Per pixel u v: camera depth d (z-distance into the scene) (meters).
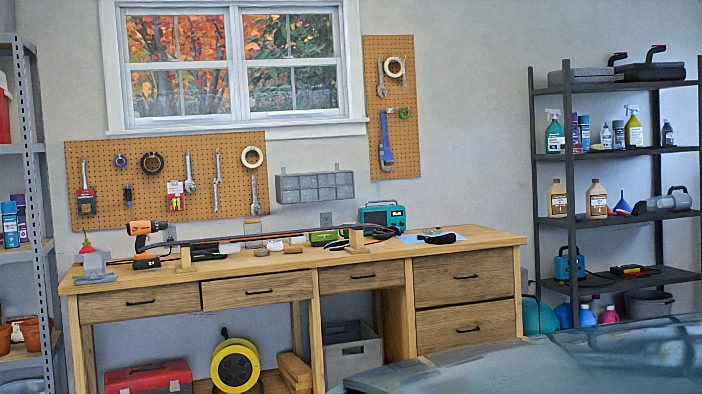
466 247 3.425
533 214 4.214
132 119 3.614
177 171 3.614
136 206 3.569
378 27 3.888
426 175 4.022
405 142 3.950
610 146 4.229
